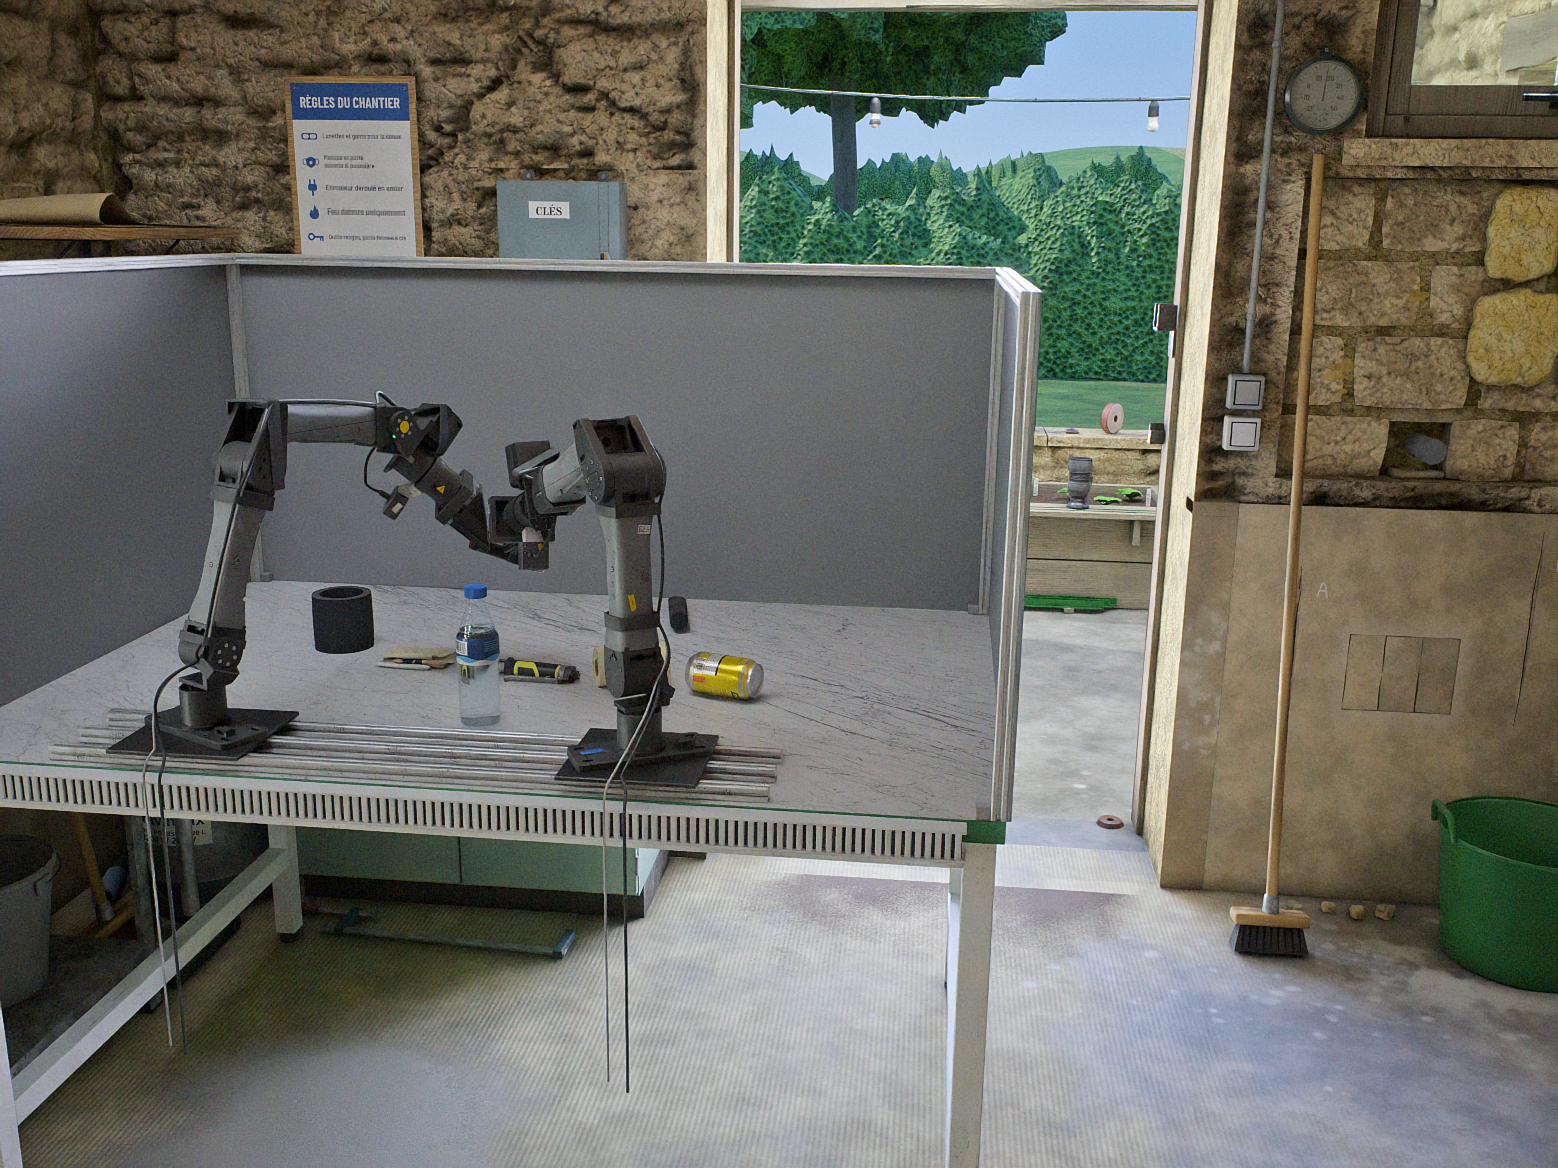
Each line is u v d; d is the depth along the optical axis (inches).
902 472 106.45
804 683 90.89
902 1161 93.50
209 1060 103.53
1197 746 129.24
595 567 111.16
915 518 107.19
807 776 75.56
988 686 90.86
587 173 124.56
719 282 104.60
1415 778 127.77
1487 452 121.75
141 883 107.20
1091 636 214.87
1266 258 119.68
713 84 122.87
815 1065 104.00
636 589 73.22
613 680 74.54
